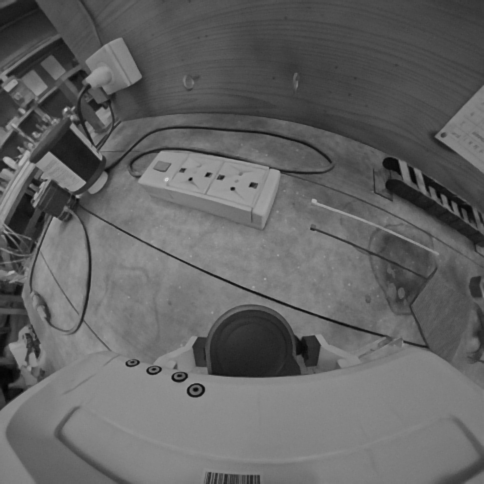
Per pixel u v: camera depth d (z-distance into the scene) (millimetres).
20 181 721
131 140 267
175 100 236
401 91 85
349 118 158
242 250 154
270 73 148
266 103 196
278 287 138
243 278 145
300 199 163
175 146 215
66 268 186
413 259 119
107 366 56
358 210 148
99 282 167
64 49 699
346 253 137
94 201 221
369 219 143
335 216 151
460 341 61
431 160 122
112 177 232
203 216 173
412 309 101
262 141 201
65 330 143
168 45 130
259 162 178
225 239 160
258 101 197
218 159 153
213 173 147
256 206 128
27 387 800
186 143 224
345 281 129
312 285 133
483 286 71
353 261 133
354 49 77
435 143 101
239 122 225
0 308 731
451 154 93
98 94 208
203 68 164
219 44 124
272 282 140
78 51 120
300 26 79
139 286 157
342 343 111
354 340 109
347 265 133
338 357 70
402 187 121
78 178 172
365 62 83
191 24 99
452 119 65
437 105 68
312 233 149
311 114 182
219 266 152
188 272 154
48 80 808
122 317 148
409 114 100
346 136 185
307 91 153
